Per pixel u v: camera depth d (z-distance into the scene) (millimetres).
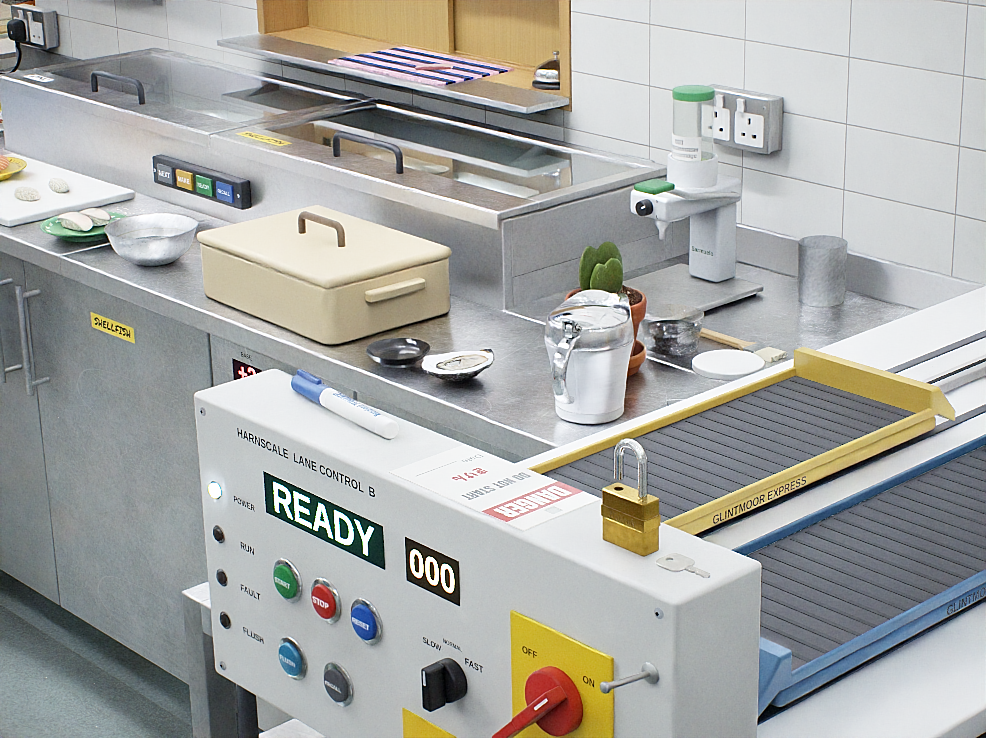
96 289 3308
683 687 1307
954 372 2160
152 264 3232
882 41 2898
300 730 1926
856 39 2931
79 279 3281
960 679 1559
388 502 1488
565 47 3380
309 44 3895
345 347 2853
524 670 1411
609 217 3105
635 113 3302
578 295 2596
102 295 3299
